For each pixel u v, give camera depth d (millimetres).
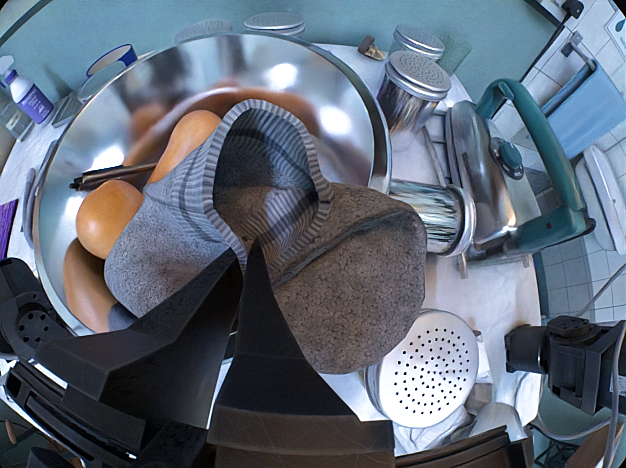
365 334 97
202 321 61
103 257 131
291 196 100
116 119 169
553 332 144
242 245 82
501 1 190
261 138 91
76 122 131
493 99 196
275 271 98
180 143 185
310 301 93
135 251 120
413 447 155
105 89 143
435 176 273
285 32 188
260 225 105
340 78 157
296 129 78
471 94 453
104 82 151
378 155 129
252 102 69
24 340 79
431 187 189
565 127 366
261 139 92
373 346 99
